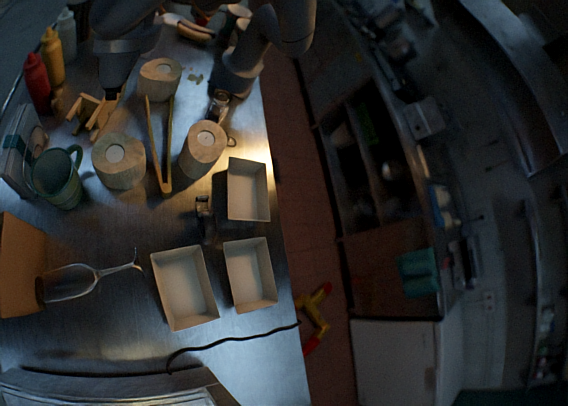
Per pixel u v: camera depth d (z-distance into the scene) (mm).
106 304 316
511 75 964
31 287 199
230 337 426
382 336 1416
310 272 1699
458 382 1084
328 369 1497
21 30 665
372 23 1721
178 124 511
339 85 1823
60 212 309
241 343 433
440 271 1094
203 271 419
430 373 1033
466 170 1450
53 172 285
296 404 435
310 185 1975
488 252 1269
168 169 438
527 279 949
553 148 771
